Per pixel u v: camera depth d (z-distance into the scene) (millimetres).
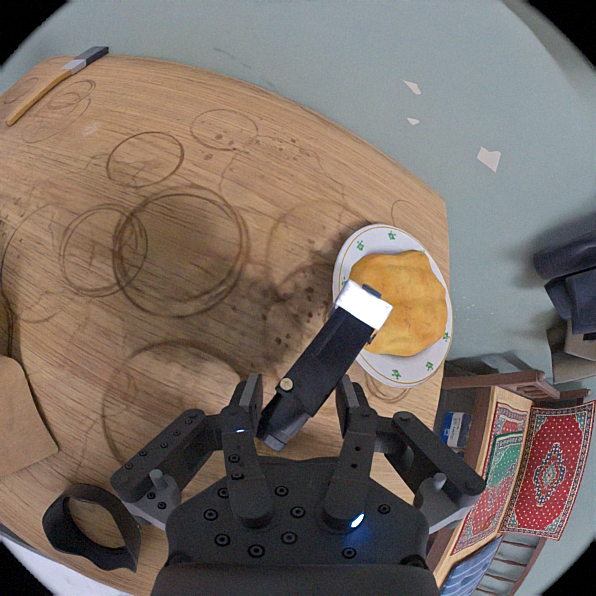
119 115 184
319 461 87
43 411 114
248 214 217
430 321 235
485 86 171
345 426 124
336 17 158
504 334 737
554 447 711
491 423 790
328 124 295
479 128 230
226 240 204
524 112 169
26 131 129
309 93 272
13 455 81
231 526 56
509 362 975
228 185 216
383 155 323
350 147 297
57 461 108
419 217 315
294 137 263
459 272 535
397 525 54
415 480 86
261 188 229
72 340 139
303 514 62
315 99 279
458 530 621
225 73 256
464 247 455
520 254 398
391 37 165
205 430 105
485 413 830
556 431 750
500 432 805
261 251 214
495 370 1147
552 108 135
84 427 128
